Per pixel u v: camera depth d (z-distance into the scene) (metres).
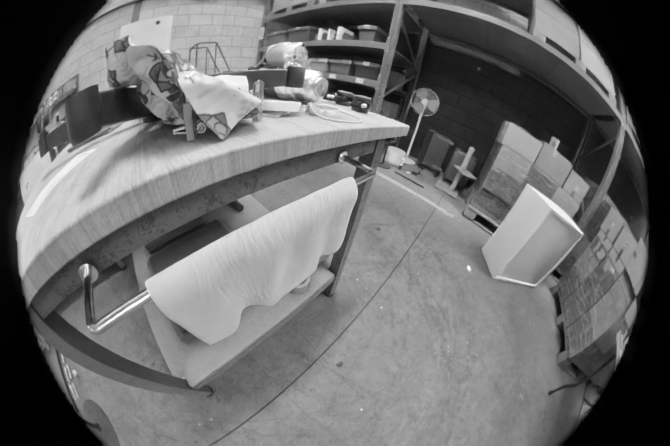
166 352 0.413
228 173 0.164
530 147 1.138
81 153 0.128
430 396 0.606
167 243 0.721
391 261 1.233
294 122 0.251
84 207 0.064
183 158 0.131
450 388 0.628
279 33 2.263
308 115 0.306
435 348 0.804
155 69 0.090
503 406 0.478
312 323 0.849
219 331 0.183
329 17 2.054
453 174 2.464
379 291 1.046
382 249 1.303
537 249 0.977
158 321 0.480
